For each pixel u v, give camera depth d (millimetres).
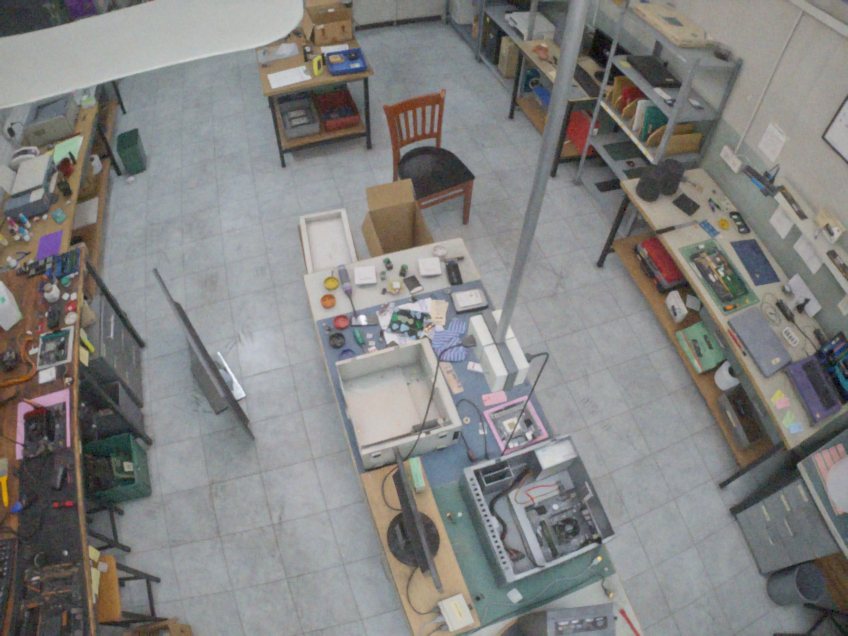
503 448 2091
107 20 441
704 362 2917
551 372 3191
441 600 1648
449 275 2553
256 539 2562
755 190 2814
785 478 2202
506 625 1688
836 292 2371
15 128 3172
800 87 2230
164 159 4189
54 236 2681
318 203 3904
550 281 3576
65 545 1596
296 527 2616
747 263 2748
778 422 2198
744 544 2569
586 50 3933
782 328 2507
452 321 2407
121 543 2458
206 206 3868
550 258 3689
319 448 2872
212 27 433
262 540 2561
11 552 1548
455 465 2058
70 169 2997
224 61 5120
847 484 1839
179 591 2354
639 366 3231
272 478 2758
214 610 2320
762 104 2534
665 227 2865
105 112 4320
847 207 2171
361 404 2166
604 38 3532
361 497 2730
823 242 2260
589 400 3092
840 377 2193
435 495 1987
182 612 2291
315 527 2623
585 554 1862
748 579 2447
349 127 4116
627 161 3615
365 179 4063
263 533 2583
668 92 2980
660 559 2550
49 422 1801
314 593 2425
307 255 2859
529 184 4104
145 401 2957
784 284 2683
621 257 3409
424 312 2372
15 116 3187
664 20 2682
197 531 2553
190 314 3320
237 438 2874
